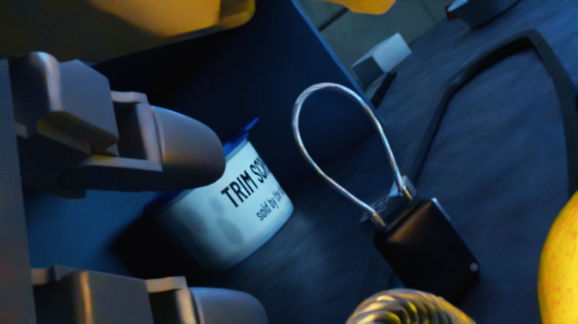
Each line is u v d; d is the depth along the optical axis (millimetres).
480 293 245
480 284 251
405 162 432
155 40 76
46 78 141
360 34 1330
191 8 69
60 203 638
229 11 75
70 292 121
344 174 583
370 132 659
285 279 431
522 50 527
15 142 108
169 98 733
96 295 123
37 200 619
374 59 971
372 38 1324
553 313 114
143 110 178
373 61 977
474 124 441
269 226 563
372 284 295
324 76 651
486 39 674
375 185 479
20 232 99
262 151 717
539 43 463
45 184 160
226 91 701
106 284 127
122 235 681
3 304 86
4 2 60
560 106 329
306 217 541
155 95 738
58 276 124
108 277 129
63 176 158
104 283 127
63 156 149
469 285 254
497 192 316
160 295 157
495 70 531
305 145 693
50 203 629
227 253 560
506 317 220
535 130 353
